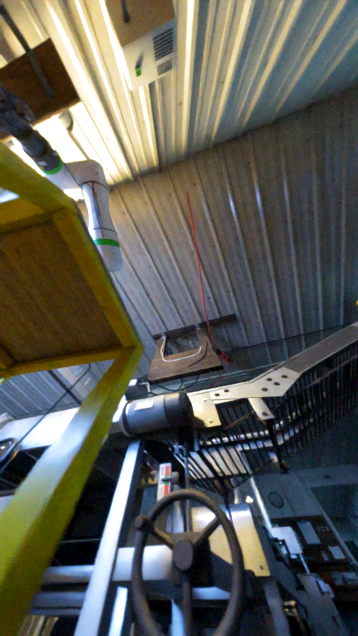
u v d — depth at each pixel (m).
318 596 1.498
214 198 1.492
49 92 0.608
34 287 0.358
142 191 1.472
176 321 2.089
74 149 0.981
